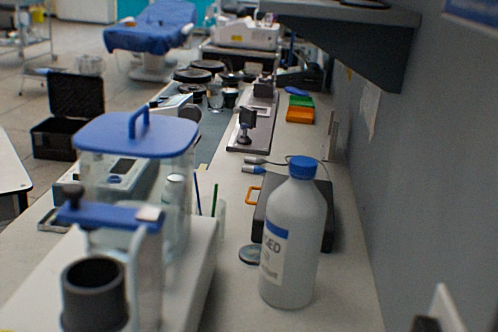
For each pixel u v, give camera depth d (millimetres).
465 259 443
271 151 1318
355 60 754
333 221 878
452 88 532
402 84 765
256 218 865
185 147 581
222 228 922
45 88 4831
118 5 7300
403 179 692
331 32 741
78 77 3337
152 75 5454
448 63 555
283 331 678
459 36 529
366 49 745
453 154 505
